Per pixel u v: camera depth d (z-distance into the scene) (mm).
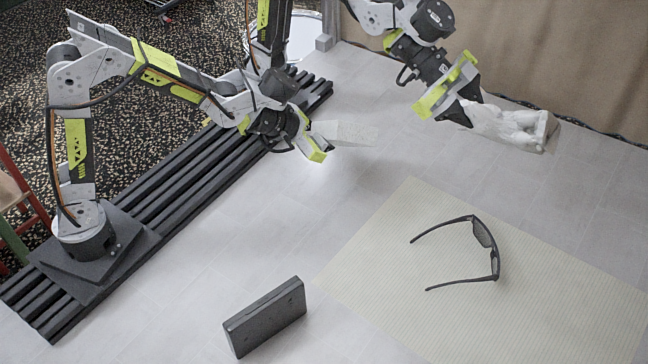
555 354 896
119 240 1016
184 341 935
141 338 941
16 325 967
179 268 1041
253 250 1065
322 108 1365
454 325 938
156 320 965
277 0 1036
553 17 1177
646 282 985
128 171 2445
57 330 928
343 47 1555
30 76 2993
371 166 1216
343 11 1511
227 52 3093
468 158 1223
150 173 1167
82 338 945
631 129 1224
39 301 954
